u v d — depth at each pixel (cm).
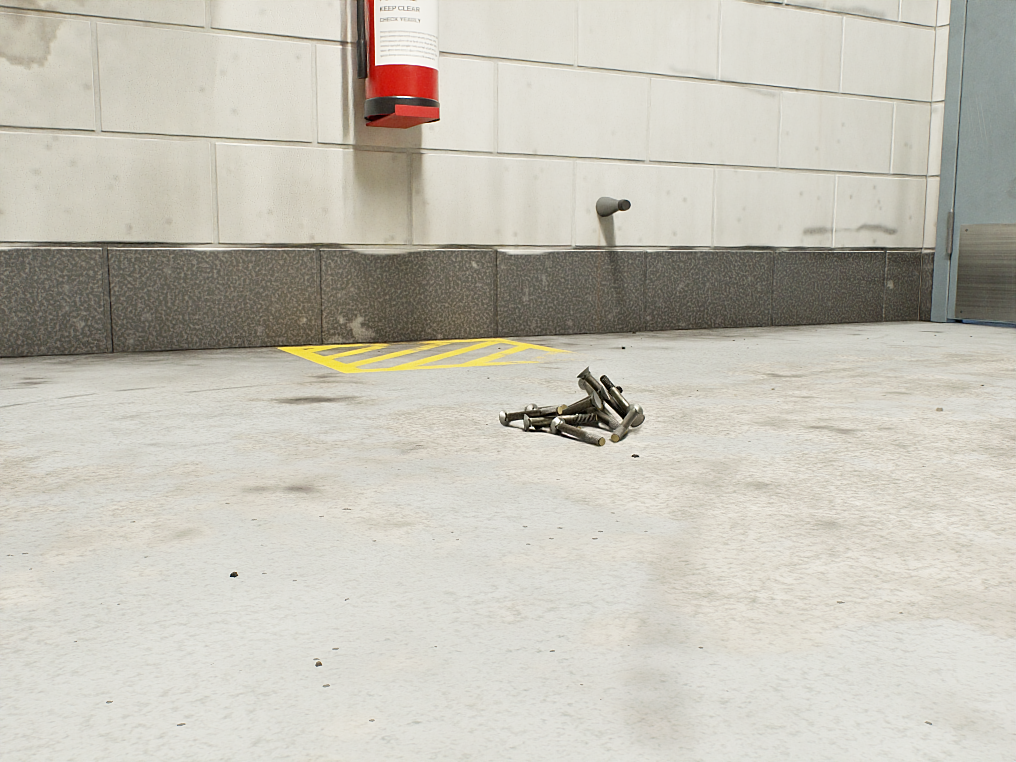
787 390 135.7
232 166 188.5
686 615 51.2
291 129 192.7
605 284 230.0
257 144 190.5
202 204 186.8
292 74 191.5
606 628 49.4
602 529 67.1
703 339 216.2
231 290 191.2
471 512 71.4
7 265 173.1
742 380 146.3
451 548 62.7
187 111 183.6
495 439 99.4
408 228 206.6
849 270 264.8
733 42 238.3
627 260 232.0
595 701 41.3
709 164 239.9
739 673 44.1
